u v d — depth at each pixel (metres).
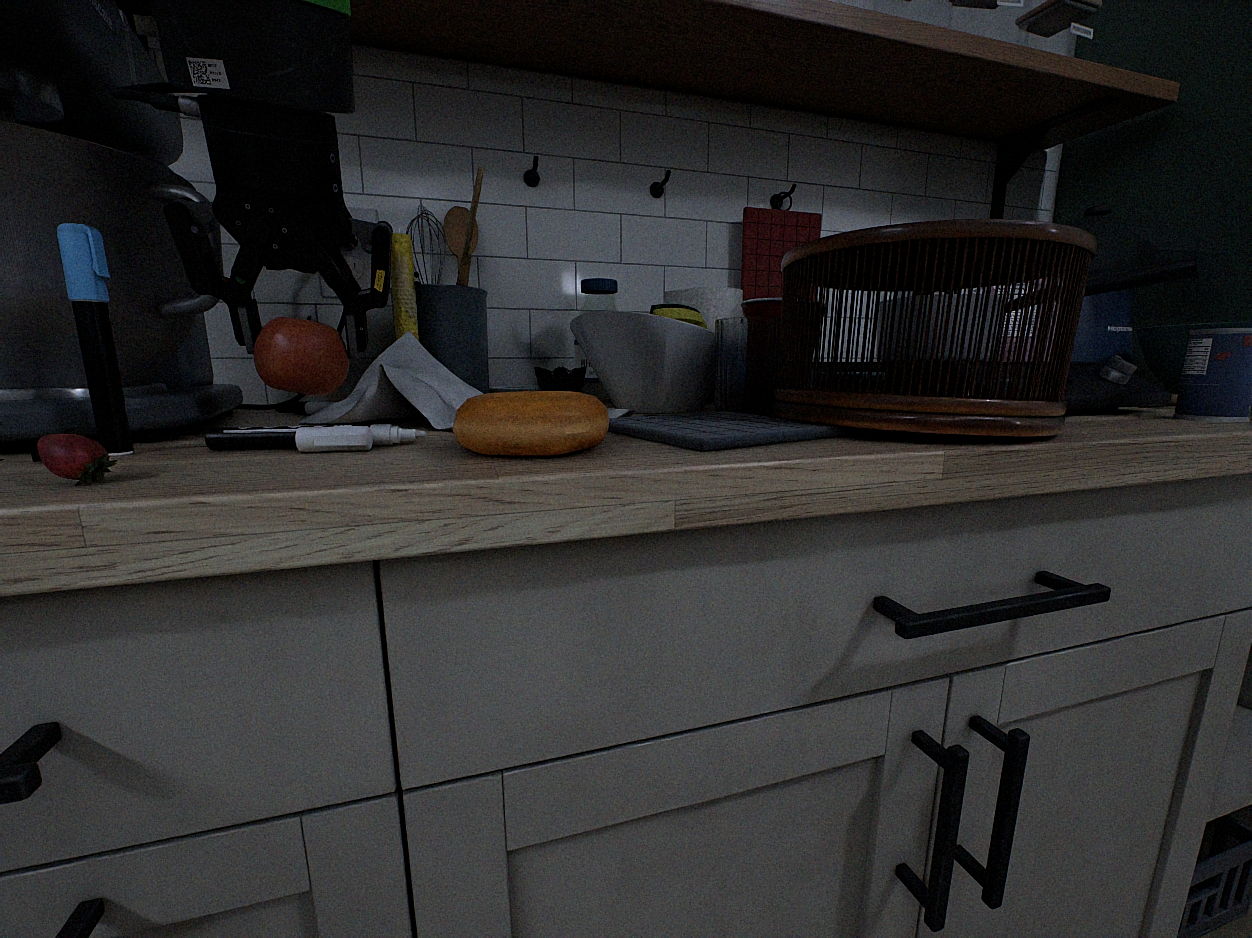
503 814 0.336
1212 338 0.520
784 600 0.368
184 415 0.425
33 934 0.270
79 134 0.496
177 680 0.268
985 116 0.942
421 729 0.310
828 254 0.439
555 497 0.285
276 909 0.313
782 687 0.382
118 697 0.262
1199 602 0.514
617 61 0.770
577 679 0.333
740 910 0.422
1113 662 0.492
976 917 0.517
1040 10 0.897
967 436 0.423
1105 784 0.539
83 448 0.255
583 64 0.778
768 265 0.921
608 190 0.850
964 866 0.459
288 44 0.298
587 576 0.322
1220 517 0.499
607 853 0.374
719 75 0.809
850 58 0.763
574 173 0.831
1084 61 0.815
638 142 0.850
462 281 0.676
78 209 0.357
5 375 0.369
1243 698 0.861
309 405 0.605
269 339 0.391
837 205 0.970
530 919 0.366
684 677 0.356
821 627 0.382
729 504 0.316
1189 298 0.926
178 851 0.283
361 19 0.672
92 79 0.411
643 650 0.343
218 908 0.295
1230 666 0.552
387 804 0.312
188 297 0.445
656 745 0.360
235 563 0.246
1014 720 0.477
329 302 0.767
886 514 0.380
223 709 0.277
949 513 0.398
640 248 0.882
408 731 0.308
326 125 0.345
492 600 0.308
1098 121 0.959
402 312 0.620
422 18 0.671
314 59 0.311
